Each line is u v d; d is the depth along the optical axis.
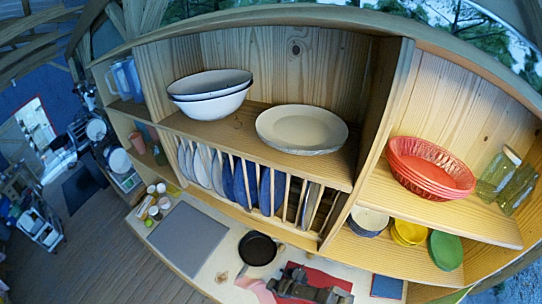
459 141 0.342
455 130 0.337
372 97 0.350
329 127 0.448
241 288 0.772
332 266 0.855
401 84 0.173
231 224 1.083
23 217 0.715
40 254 1.020
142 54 0.381
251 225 0.610
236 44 0.511
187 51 0.523
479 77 0.222
